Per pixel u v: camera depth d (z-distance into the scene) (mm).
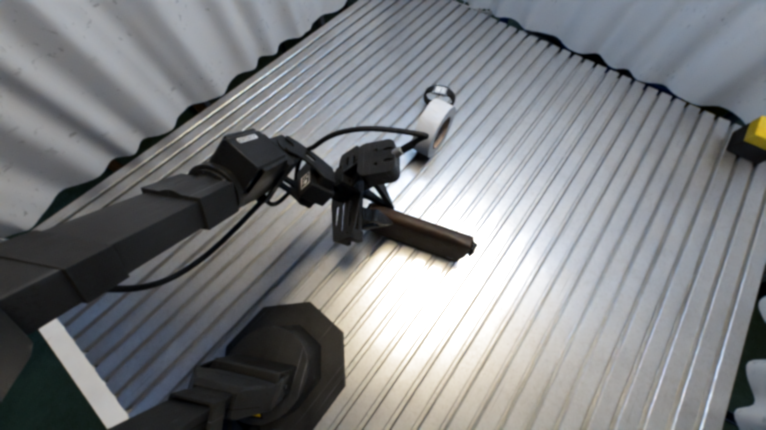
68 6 433
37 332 1196
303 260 513
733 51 570
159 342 457
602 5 643
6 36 406
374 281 497
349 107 665
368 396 426
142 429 191
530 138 626
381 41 762
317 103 670
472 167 595
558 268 518
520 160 602
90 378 440
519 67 719
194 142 632
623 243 525
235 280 510
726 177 583
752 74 582
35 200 538
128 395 428
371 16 807
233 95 681
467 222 543
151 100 581
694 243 525
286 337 384
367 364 443
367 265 509
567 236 531
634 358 447
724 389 430
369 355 449
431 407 421
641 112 656
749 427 399
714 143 618
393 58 734
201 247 527
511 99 674
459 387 430
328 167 327
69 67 468
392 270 505
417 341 468
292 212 553
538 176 585
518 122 660
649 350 451
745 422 403
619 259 512
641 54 676
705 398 429
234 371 316
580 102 669
